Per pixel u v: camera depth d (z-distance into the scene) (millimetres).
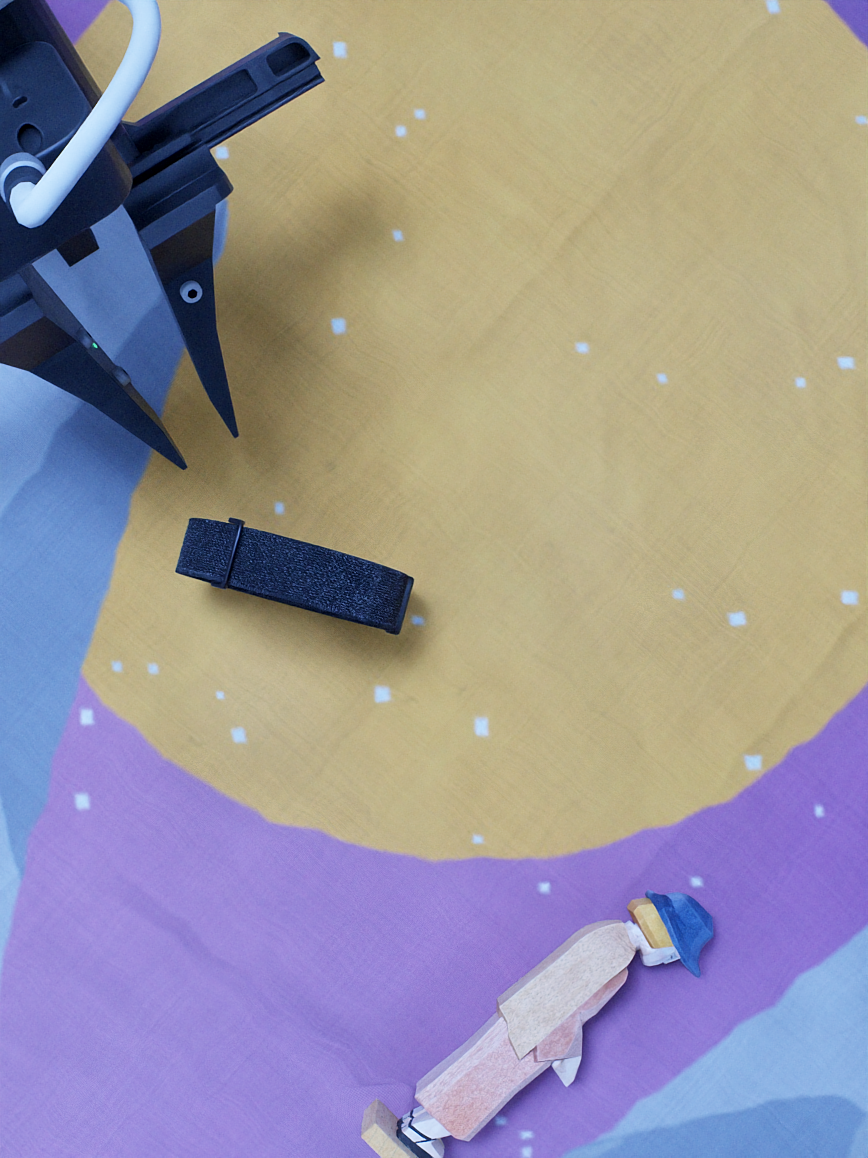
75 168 320
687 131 564
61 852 552
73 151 320
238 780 553
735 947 548
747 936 548
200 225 445
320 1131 545
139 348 562
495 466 558
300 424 560
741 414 558
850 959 547
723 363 559
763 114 564
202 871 552
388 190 564
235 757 554
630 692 554
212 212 442
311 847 552
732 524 556
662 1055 546
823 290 561
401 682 555
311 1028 548
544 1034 517
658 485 557
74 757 554
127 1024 549
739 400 559
